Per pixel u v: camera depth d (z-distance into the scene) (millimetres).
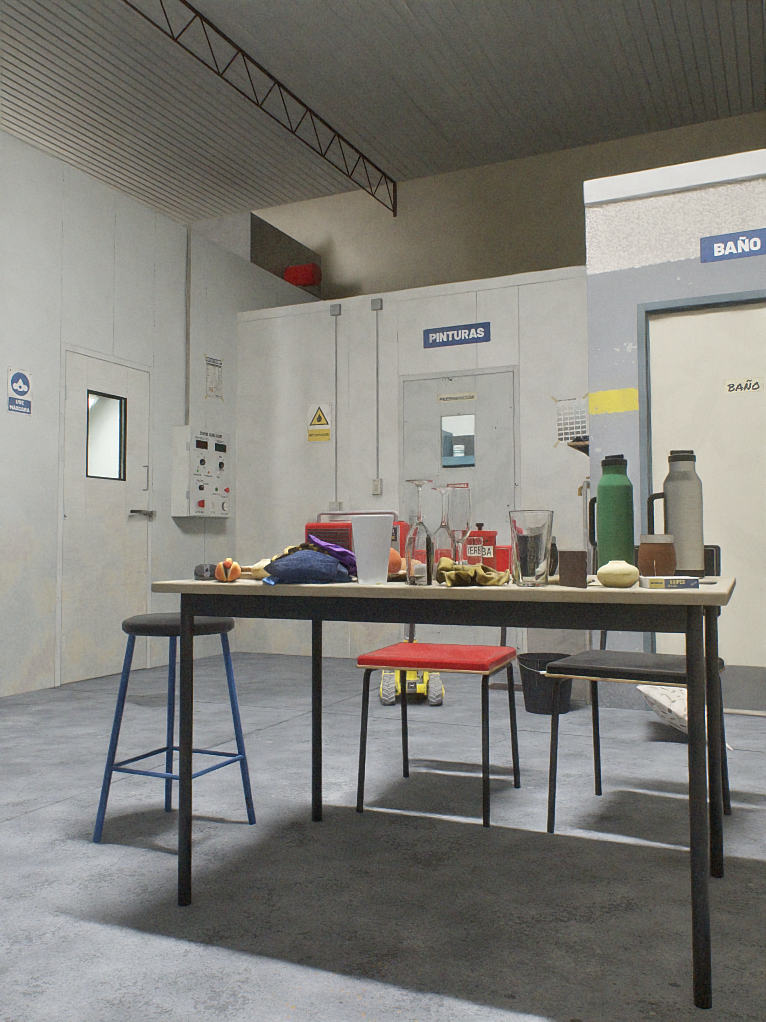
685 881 2119
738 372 4254
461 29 6471
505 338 5955
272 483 6691
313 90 7349
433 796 2843
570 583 1686
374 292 9424
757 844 2379
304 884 2107
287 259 8834
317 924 1884
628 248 4449
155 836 2459
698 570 2082
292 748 3522
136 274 5833
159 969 1686
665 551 1932
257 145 8400
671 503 2107
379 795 2856
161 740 3674
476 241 8954
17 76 7046
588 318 4518
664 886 2088
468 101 7584
